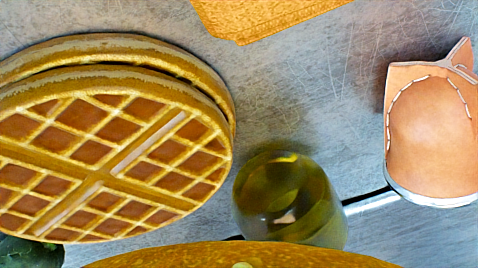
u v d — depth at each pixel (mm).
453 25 414
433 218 574
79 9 337
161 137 380
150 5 346
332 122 475
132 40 352
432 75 411
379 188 578
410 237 571
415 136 412
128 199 427
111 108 348
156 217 458
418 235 570
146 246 572
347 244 583
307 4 350
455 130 400
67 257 557
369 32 402
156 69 362
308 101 447
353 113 472
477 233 557
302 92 438
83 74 336
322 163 520
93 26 349
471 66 437
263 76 415
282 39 390
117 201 429
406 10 393
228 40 381
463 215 568
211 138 391
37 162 377
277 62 406
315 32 391
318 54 409
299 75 422
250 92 425
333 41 402
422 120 406
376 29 401
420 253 561
